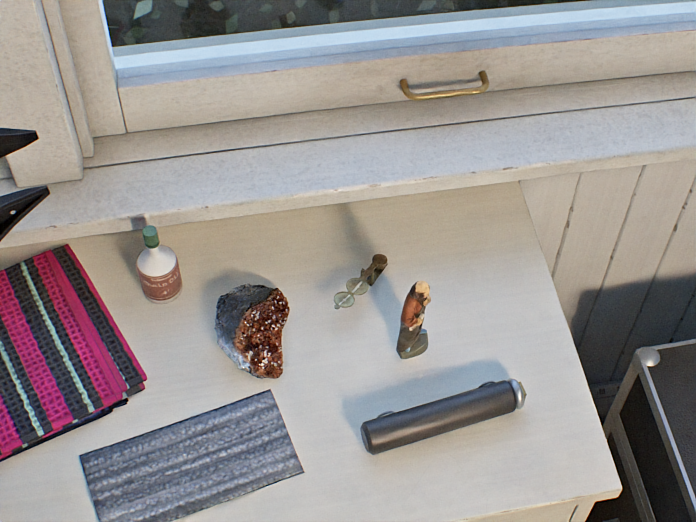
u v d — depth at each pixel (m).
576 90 1.253
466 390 1.116
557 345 1.158
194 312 1.143
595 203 1.399
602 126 1.222
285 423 1.077
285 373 1.110
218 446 1.053
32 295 1.121
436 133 1.195
